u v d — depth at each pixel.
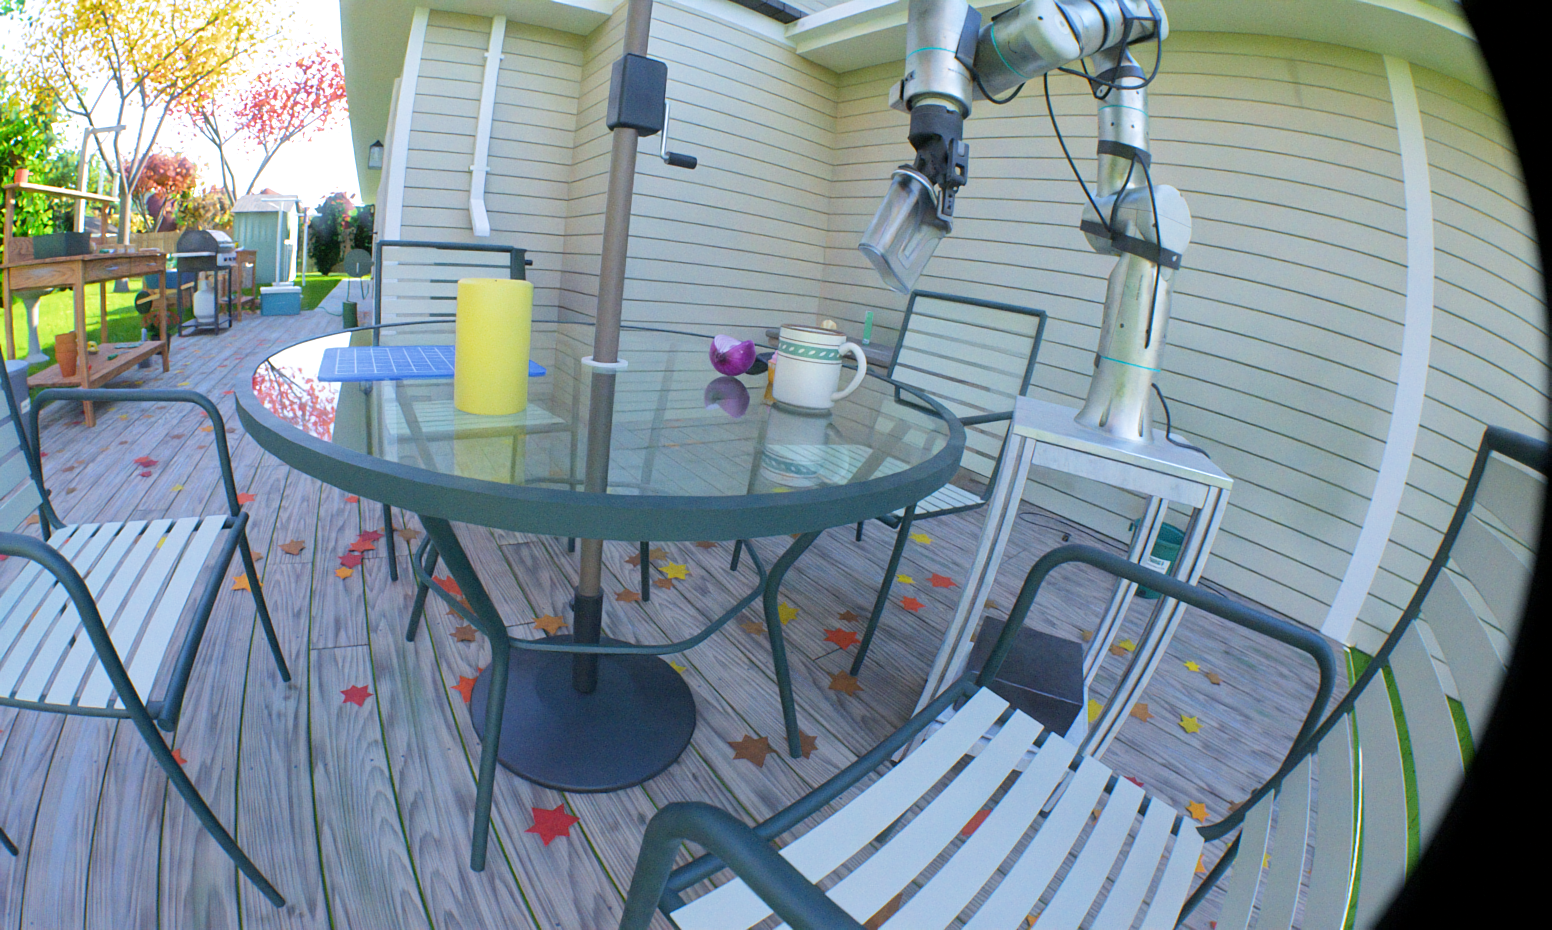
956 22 0.570
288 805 0.620
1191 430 1.571
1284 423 1.164
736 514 0.360
